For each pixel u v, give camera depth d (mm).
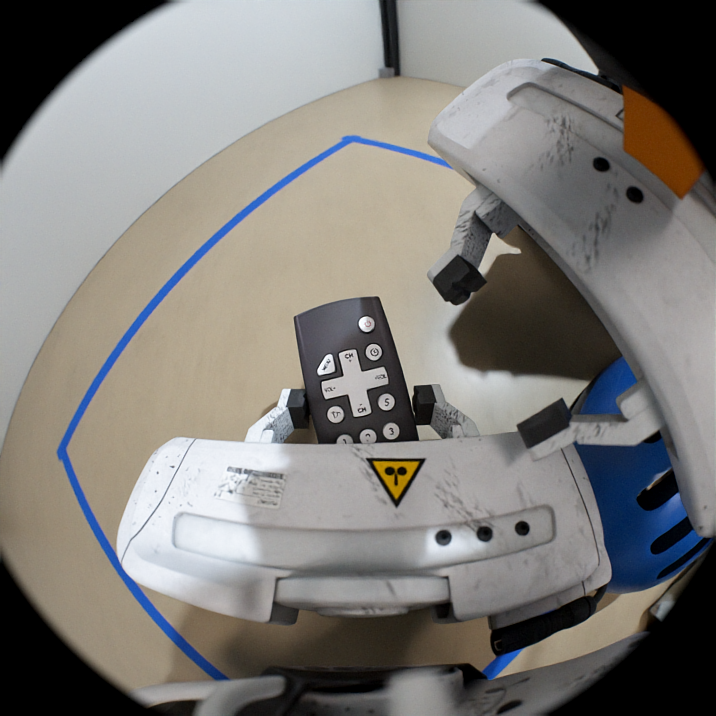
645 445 97
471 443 106
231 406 232
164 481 93
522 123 65
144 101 242
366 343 149
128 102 219
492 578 61
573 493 78
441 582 61
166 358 260
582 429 64
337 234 295
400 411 146
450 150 91
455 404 214
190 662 132
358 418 144
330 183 337
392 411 145
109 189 306
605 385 156
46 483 214
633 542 80
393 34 438
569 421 69
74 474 218
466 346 231
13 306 228
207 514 84
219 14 182
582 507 72
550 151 60
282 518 85
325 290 267
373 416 144
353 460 104
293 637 151
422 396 144
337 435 144
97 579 165
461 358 227
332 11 306
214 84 317
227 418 229
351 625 154
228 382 241
